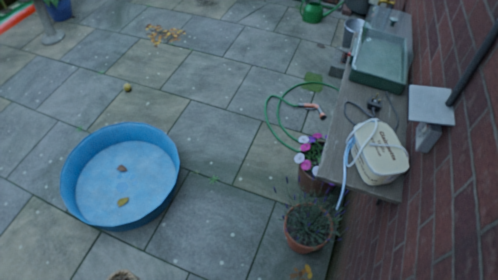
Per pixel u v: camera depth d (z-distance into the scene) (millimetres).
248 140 2257
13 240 1685
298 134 2308
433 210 629
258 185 2024
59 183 1960
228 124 2348
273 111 2447
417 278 589
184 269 1664
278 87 2627
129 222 1646
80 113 2371
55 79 2628
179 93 2543
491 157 464
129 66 2754
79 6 3490
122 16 3323
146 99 2489
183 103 2472
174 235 1784
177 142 2223
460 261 458
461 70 686
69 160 1904
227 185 2016
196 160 2131
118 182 1988
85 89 2549
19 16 3273
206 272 1655
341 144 984
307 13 3231
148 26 3180
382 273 808
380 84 1139
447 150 651
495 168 444
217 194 1971
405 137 1012
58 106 2414
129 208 1874
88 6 3486
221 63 2807
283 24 3273
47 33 2938
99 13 3372
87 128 2276
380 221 1008
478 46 619
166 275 1633
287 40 3080
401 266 696
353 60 1172
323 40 3110
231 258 1713
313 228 1506
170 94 2533
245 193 1983
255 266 1689
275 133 2286
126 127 2123
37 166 2035
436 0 1055
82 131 2254
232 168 2101
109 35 3076
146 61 2803
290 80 2690
